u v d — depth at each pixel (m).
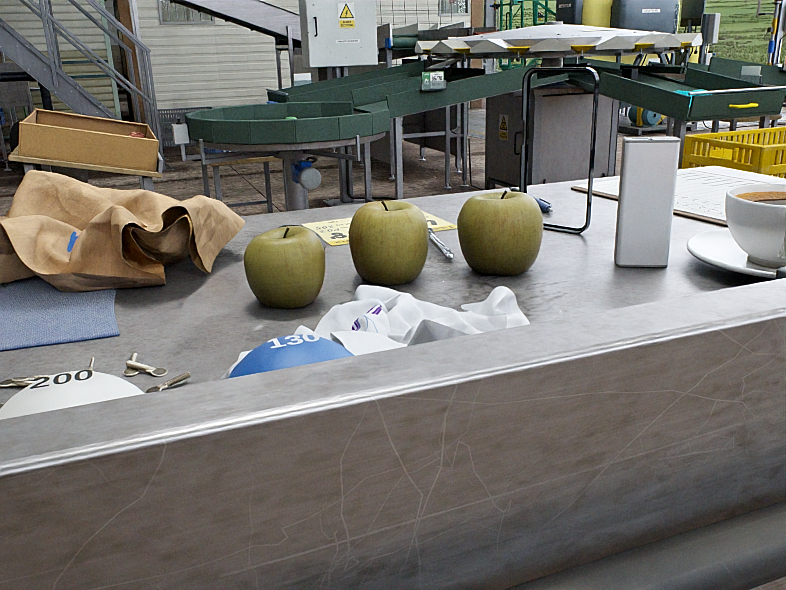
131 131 2.820
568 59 5.019
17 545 0.120
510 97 4.163
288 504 0.136
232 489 0.131
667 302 0.177
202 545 0.132
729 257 0.627
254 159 3.893
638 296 0.562
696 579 0.159
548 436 0.155
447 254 0.661
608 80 3.375
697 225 0.765
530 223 0.592
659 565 0.159
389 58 5.778
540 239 0.610
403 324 0.483
